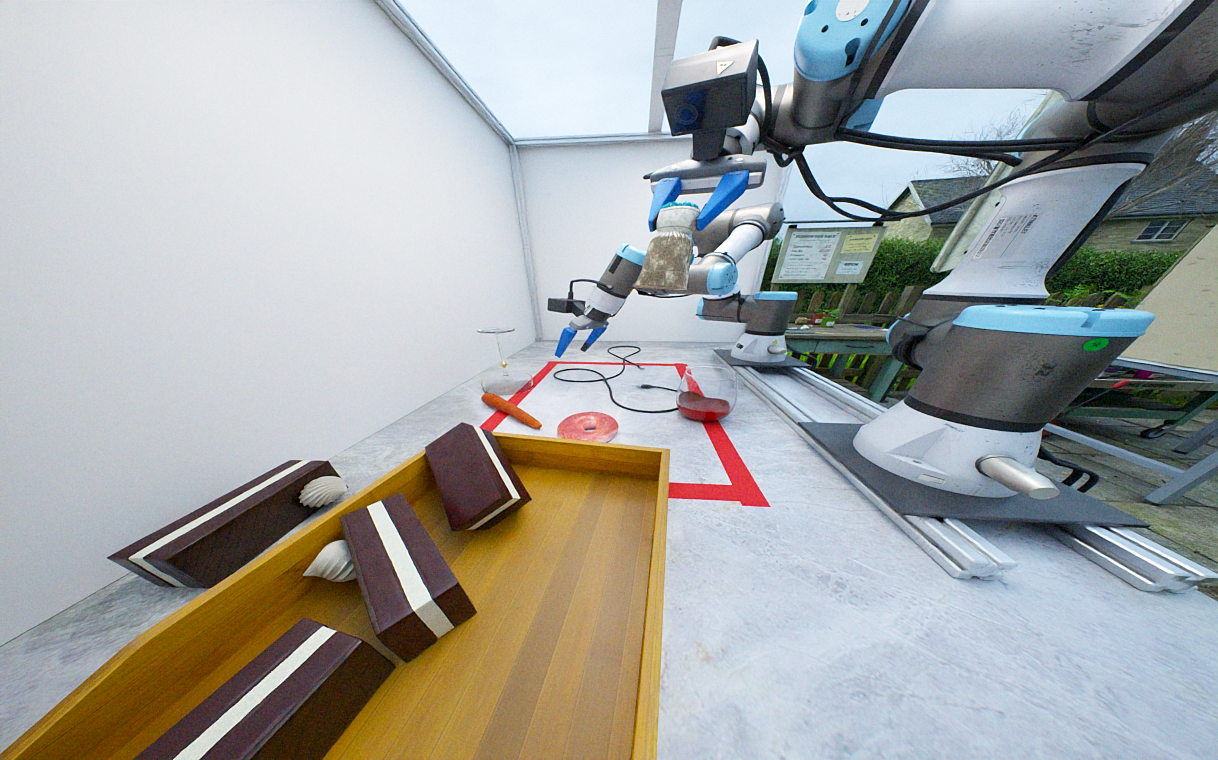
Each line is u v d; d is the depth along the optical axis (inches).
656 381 26.30
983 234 11.56
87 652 7.00
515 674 6.46
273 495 9.88
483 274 28.67
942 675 6.54
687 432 17.26
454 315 24.37
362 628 7.33
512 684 6.30
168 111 9.26
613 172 33.81
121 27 8.37
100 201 8.16
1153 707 6.04
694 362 32.60
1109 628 7.42
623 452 12.25
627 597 8.04
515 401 21.90
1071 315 7.92
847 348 70.32
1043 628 7.42
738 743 5.58
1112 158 9.00
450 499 9.77
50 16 7.37
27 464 7.33
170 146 9.33
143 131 8.81
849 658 6.84
